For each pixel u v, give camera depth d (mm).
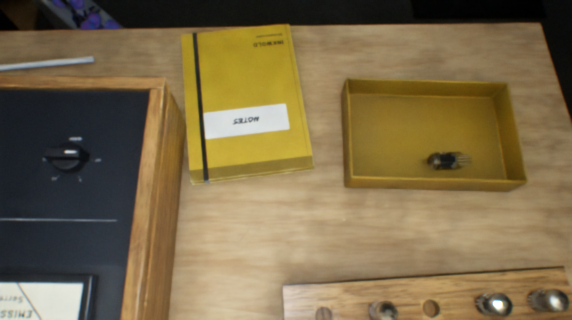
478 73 536
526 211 472
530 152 498
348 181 457
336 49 546
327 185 480
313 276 444
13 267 339
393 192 478
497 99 506
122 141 379
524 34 558
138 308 324
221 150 480
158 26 1500
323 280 443
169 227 419
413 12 1531
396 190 479
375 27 560
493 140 498
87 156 364
